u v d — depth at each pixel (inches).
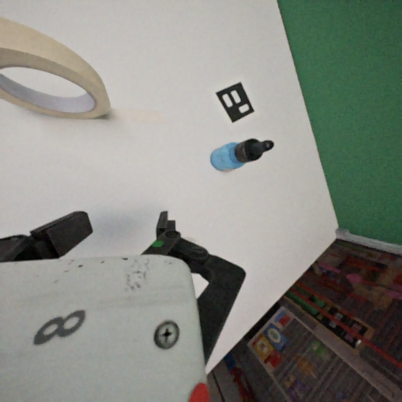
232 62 7.46
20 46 2.71
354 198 13.91
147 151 6.77
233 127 8.42
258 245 12.27
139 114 6.26
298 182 12.51
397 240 14.46
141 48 5.75
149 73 6.07
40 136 5.15
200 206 8.79
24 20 4.40
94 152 5.93
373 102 8.28
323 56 8.15
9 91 3.72
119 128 6.09
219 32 6.84
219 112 7.83
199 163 8.06
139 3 5.41
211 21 6.58
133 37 5.57
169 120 6.85
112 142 6.10
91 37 5.09
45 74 4.85
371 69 7.43
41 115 5.04
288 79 9.29
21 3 4.30
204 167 8.26
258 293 14.19
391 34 6.36
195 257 2.65
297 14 7.59
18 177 5.17
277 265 14.43
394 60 6.81
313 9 7.16
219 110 7.79
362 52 7.21
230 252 10.97
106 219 6.73
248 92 8.28
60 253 3.29
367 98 8.31
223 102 7.77
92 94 4.18
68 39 4.87
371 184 11.88
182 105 6.93
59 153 5.48
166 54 6.16
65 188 5.81
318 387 105.74
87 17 4.94
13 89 3.86
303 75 9.33
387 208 12.57
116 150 6.24
